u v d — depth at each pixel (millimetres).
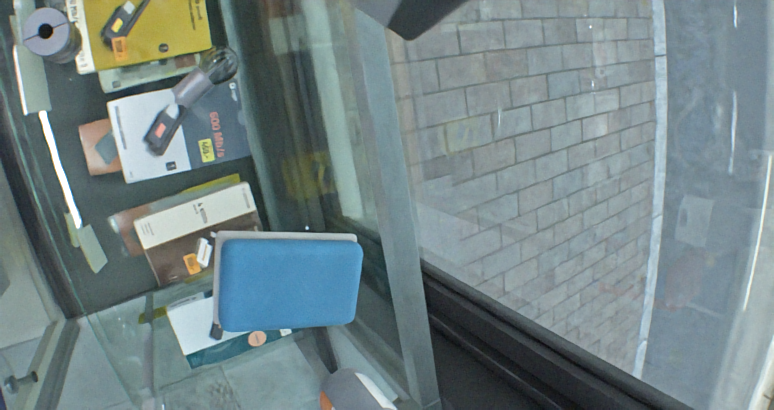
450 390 582
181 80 230
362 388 319
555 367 507
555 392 515
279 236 287
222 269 257
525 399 539
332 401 316
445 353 662
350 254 295
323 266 286
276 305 275
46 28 173
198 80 229
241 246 257
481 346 633
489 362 608
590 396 462
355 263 298
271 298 273
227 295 258
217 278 271
